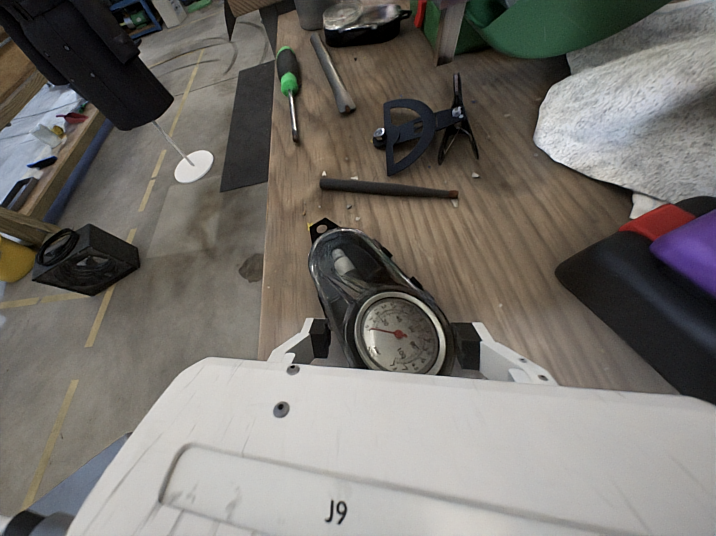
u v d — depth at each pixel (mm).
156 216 1576
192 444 85
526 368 100
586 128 179
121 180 1889
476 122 237
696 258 96
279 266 212
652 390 124
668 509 54
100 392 1081
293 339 139
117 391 1064
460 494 62
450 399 85
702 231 98
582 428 71
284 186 258
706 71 134
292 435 81
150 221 1566
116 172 1965
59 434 1034
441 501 63
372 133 265
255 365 114
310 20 412
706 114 158
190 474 77
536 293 156
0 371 1273
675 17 220
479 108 245
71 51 991
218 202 1496
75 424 1038
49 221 1855
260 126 1775
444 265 179
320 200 237
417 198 212
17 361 1278
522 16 183
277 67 357
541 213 180
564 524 56
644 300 114
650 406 73
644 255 118
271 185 264
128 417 998
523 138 215
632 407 74
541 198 185
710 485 57
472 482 64
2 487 985
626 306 122
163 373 1052
